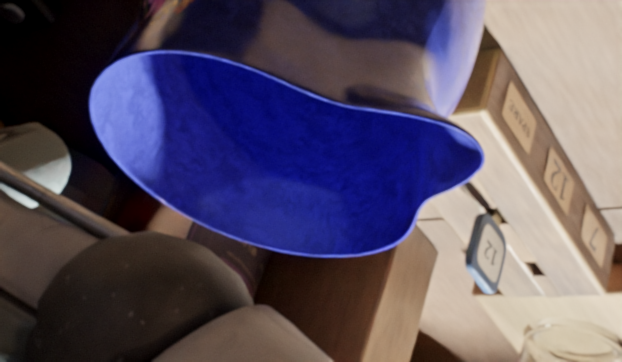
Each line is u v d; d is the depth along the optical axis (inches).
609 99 16.15
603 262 18.57
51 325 3.67
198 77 13.61
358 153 13.48
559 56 15.69
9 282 3.86
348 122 13.95
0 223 4.04
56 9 18.11
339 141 13.76
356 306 19.80
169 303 3.63
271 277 21.47
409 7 10.73
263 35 10.06
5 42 19.84
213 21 10.21
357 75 10.07
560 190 17.22
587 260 17.98
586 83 16.01
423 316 24.25
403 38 10.62
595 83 15.95
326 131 13.92
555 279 18.58
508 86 15.95
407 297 20.40
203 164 13.09
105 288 3.65
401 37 10.61
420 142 10.95
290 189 13.20
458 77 11.58
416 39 10.74
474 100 15.43
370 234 12.33
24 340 3.76
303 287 20.82
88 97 20.61
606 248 18.73
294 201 13.12
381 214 12.30
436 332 24.75
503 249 17.45
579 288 18.59
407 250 20.52
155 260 3.73
